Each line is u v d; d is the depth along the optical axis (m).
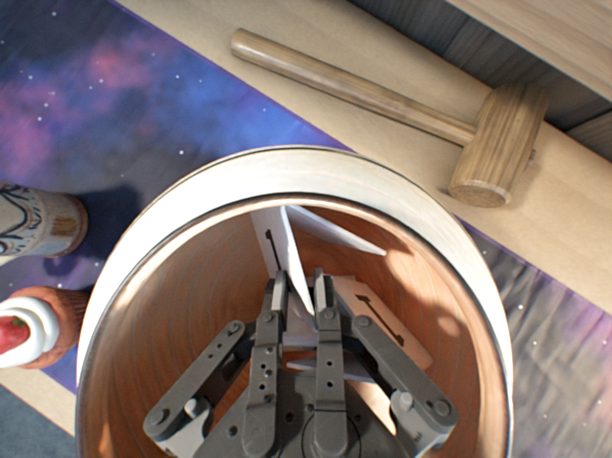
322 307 0.149
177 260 0.223
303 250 0.278
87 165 0.289
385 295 0.257
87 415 0.102
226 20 0.308
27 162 0.288
